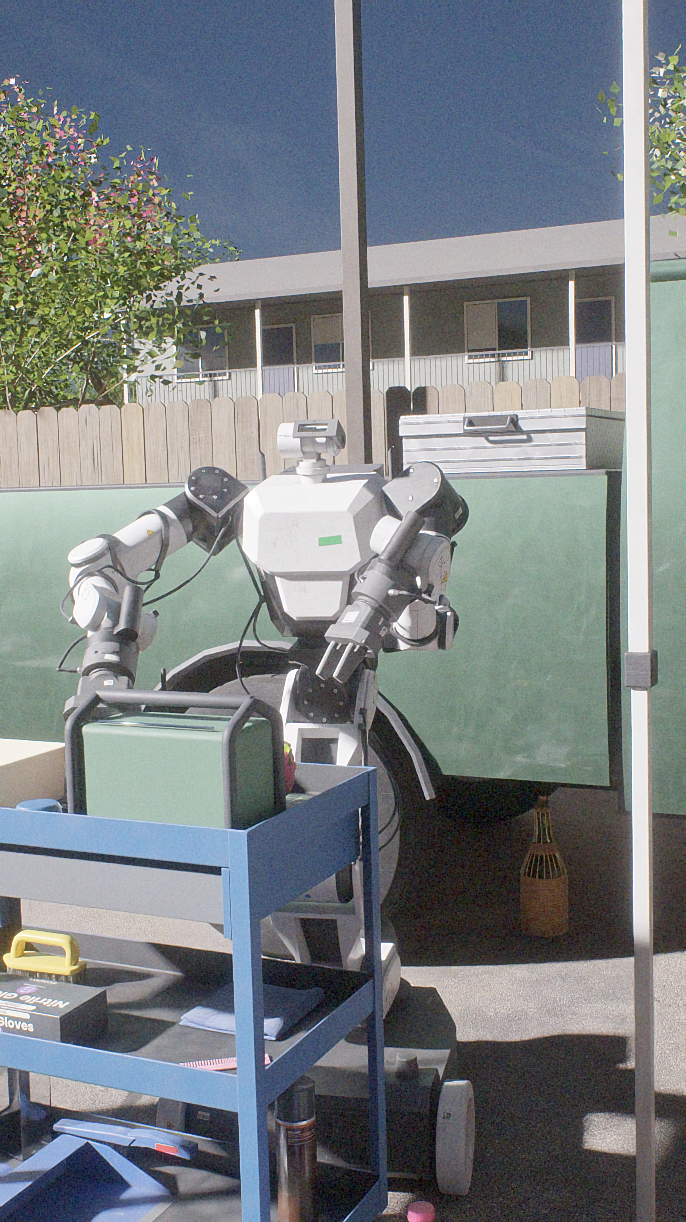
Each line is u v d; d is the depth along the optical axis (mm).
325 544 2536
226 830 1808
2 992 2128
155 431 7527
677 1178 2544
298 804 1937
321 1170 2281
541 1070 3024
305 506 2532
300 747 2648
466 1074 3014
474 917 4093
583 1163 2609
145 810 1912
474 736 3441
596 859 4675
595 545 3261
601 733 3298
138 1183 2304
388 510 2563
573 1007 3377
